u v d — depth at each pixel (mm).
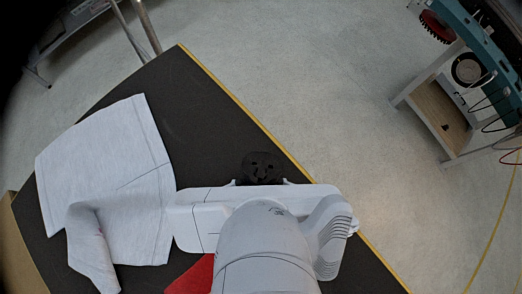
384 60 1425
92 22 1013
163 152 278
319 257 160
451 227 1315
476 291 1303
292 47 1276
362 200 1200
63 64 930
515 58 537
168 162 278
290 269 96
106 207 243
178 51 308
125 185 258
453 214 1335
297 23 1326
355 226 188
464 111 1176
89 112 262
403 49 1508
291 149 1162
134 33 1076
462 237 1328
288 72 1236
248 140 309
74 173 243
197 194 198
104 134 261
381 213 1213
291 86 1224
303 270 102
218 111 307
